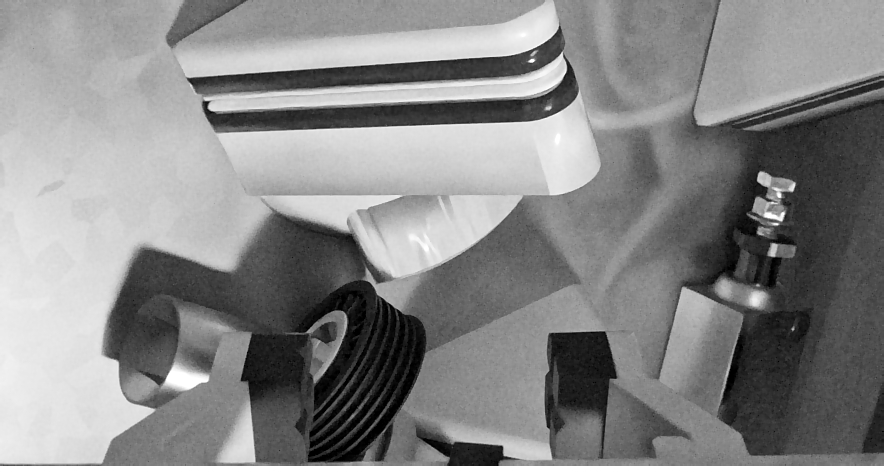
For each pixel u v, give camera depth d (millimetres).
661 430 173
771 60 457
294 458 185
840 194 582
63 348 341
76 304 340
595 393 184
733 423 518
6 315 327
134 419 365
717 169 512
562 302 463
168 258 354
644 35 456
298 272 387
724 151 511
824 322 612
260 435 182
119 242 342
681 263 517
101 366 351
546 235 457
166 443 161
